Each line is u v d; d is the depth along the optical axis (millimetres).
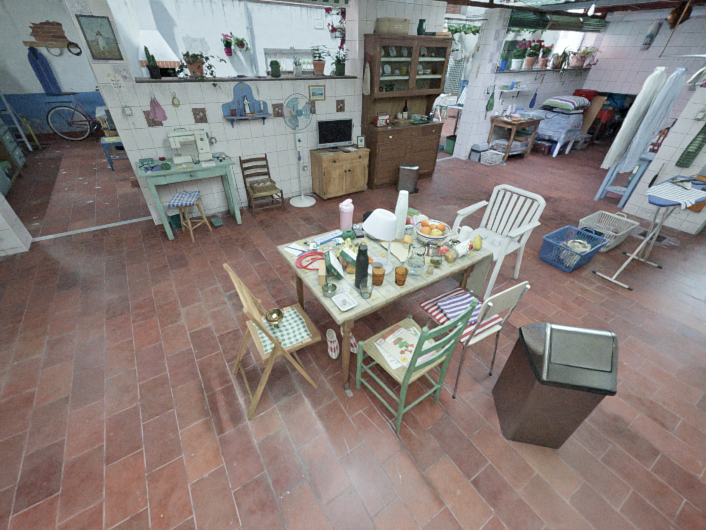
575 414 1563
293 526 1456
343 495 1557
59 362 2158
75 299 2674
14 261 3100
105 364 2151
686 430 1881
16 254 3198
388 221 1621
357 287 1693
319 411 1905
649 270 3233
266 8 7478
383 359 1700
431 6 4299
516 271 2985
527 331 1640
